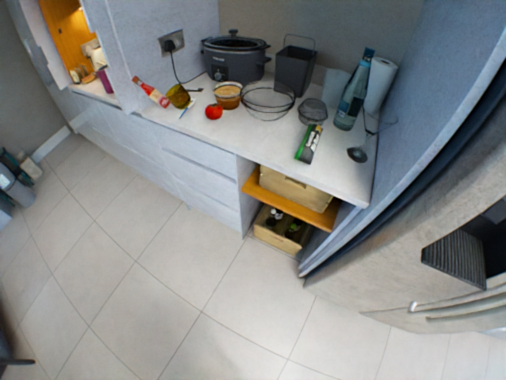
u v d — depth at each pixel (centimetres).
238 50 68.1
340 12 60.8
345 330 98.6
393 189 37.8
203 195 109.1
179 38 71.3
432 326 64.4
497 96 15.1
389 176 42.7
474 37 16.0
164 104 70.5
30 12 51.6
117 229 134.1
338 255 72.2
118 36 48.9
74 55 92.1
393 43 59.1
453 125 22.3
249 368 86.4
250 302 110.4
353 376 80.6
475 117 20.0
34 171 152.1
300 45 79.9
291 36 78.4
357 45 67.6
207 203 115.4
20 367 53.2
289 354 91.5
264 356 90.9
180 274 118.5
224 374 83.6
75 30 83.1
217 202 106.3
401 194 41.0
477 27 14.9
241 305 109.1
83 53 96.9
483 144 17.7
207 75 92.7
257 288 115.7
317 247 90.2
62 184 157.0
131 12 47.6
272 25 78.0
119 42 50.5
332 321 102.6
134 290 108.9
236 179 78.1
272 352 92.5
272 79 90.5
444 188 25.1
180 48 74.8
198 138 66.5
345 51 72.2
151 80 71.0
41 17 59.8
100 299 101.5
